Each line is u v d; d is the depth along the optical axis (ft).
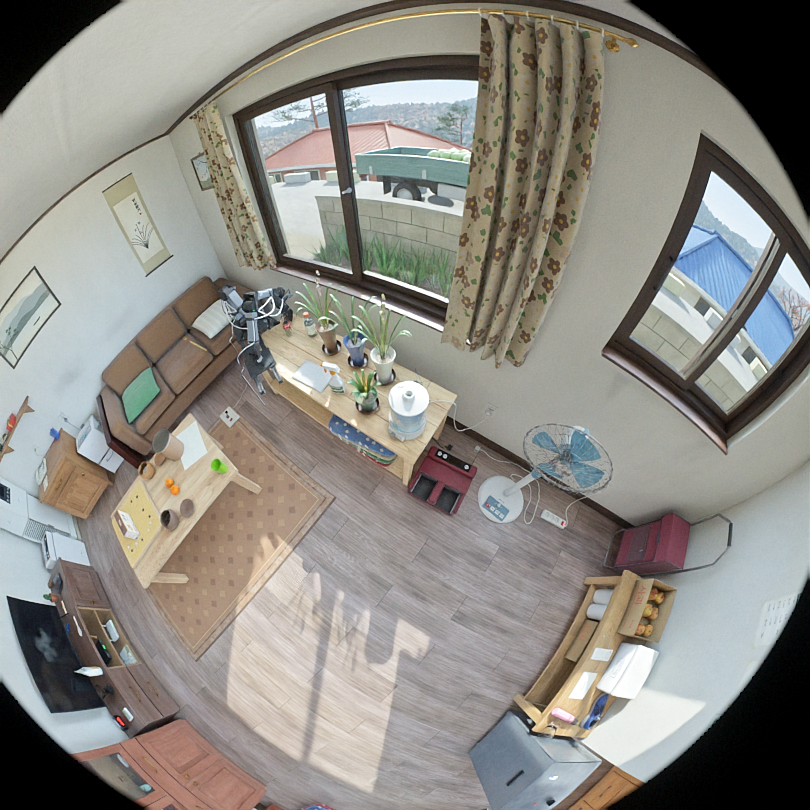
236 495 5.701
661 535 2.603
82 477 4.574
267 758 1.766
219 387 7.582
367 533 5.145
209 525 5.283
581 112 0.819
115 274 4.658
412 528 5.131
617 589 2.637
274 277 6.238
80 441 4.705
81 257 3.445
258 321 5.153
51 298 3.075
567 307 2.537
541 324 2.775
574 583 3.897
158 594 4.152
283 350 5.625
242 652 3.618
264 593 4.460
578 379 3.090
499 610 3.944
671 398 2.024
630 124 0.641
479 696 2.849
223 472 4.435
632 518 3.881
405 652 3.685
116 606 3.660
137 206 4.128
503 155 1.622
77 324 4.166
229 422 6.718
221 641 3.715
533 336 2.917
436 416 4.486
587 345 2.661
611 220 1.492
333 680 3.357
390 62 1.351
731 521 1.314
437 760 1.843
